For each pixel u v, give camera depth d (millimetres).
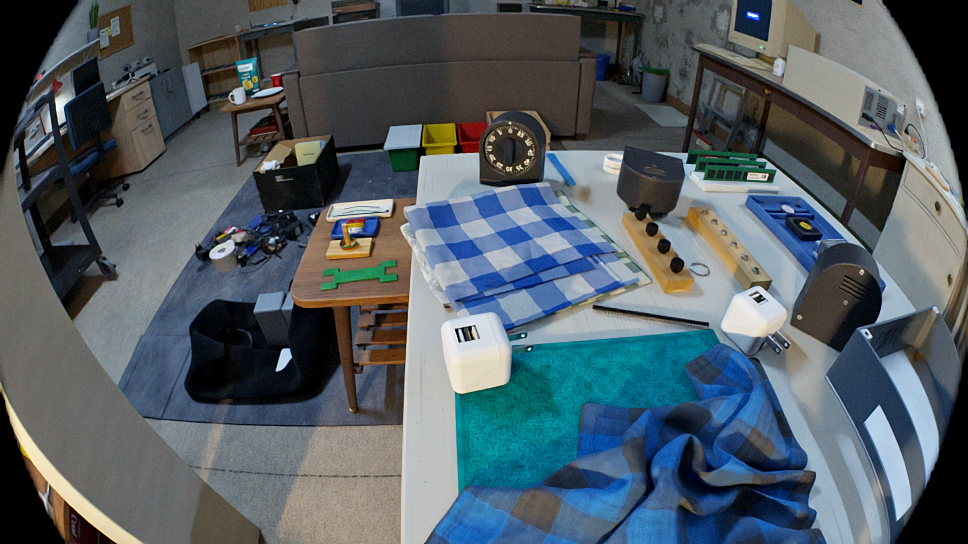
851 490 193
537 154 478
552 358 304
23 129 778
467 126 2456
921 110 926
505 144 472
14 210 247
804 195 531
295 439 1046
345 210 1073
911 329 260
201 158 2740
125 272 1645
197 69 3548
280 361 1228
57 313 350
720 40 2569
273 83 2474
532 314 336
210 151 2839
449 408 276
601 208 478
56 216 2138
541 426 260
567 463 227
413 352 315
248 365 1212
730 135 2493
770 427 211
